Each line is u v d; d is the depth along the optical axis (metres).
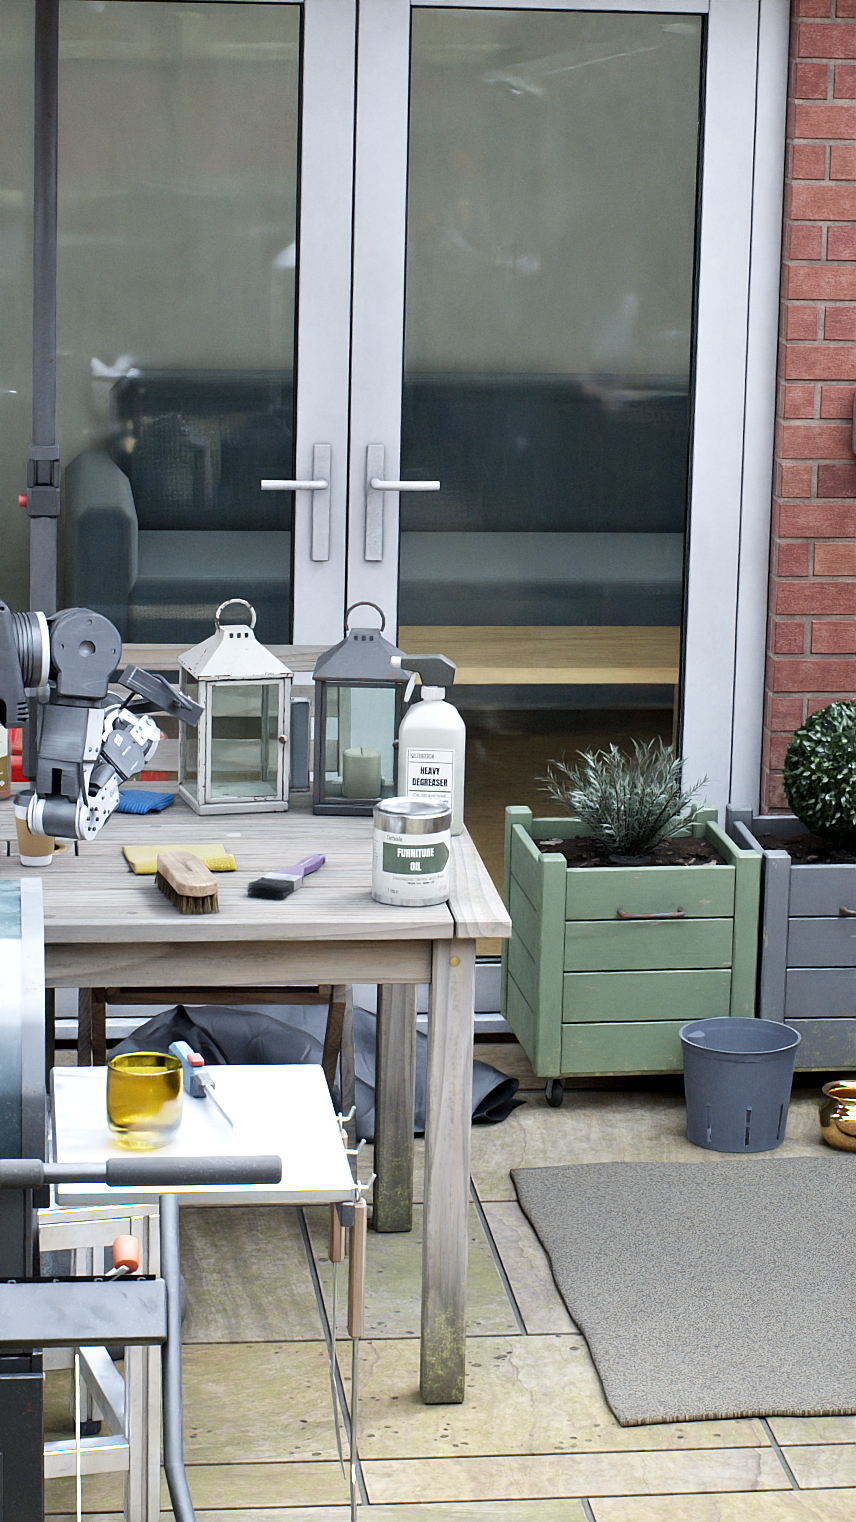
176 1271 3.596
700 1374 5.577
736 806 7.105
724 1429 5.393
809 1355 5.663
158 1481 4.951
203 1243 6.076
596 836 7.062
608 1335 5.709
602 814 6.817
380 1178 6.129
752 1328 5.765
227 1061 6.697
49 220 5.424
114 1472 5.178
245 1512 5.063
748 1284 5.949
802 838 7.100
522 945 6.910
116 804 4.980
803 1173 6.476
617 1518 5.082
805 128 6.976
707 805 7.106
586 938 6.719
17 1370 3.720
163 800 5.859
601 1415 5.431
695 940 6.757
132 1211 4.870
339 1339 5.693
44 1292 3.547
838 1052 6.836
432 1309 5.421
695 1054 6.585
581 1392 5.513
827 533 7.124
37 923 3.775
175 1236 3.609
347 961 5.325
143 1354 4.918
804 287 7.031
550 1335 5.731
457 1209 5.398
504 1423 5.391
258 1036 6.667
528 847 6.850
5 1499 3.731
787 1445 5.347
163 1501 5.087
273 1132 3.907
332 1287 5.899
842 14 6.947
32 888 3.876
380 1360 5.612
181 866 5.339
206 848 5.603
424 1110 6.721
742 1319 5.799
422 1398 5.458
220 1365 5.572
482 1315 5.801
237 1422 5.364
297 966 5.316
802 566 7.130
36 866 5.494
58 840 5.661
